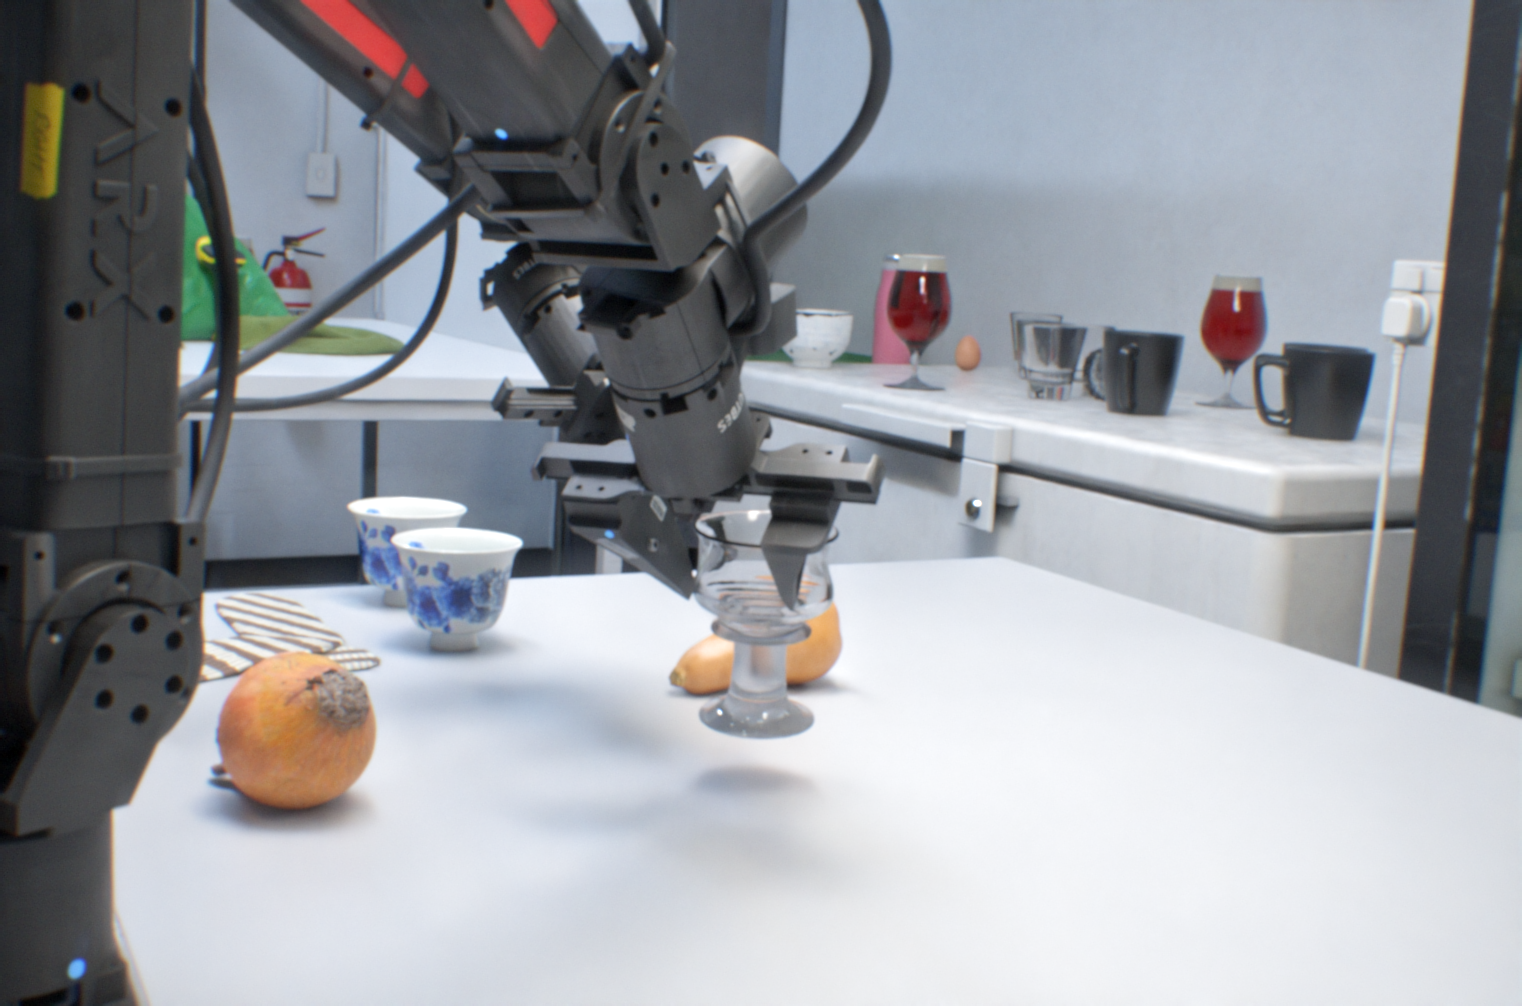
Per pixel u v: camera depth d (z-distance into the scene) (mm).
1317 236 2390
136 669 474
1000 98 3044
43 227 450
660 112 652
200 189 935
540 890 717
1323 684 1170
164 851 735
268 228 4528
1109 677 1155
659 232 649
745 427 745
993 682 1123
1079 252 2858
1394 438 1899
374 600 1263
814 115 3633
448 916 683
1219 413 2107
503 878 728
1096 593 1456
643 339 686
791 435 2320
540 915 690
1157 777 930
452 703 997
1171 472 1645
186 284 2722
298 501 4688
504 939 664
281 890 700
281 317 2624
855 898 728
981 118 3097
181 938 646
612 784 864
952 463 1981
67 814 462
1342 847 829
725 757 922
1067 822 845
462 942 659
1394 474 1601
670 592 1356
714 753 928
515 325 960
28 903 466
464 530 1168
